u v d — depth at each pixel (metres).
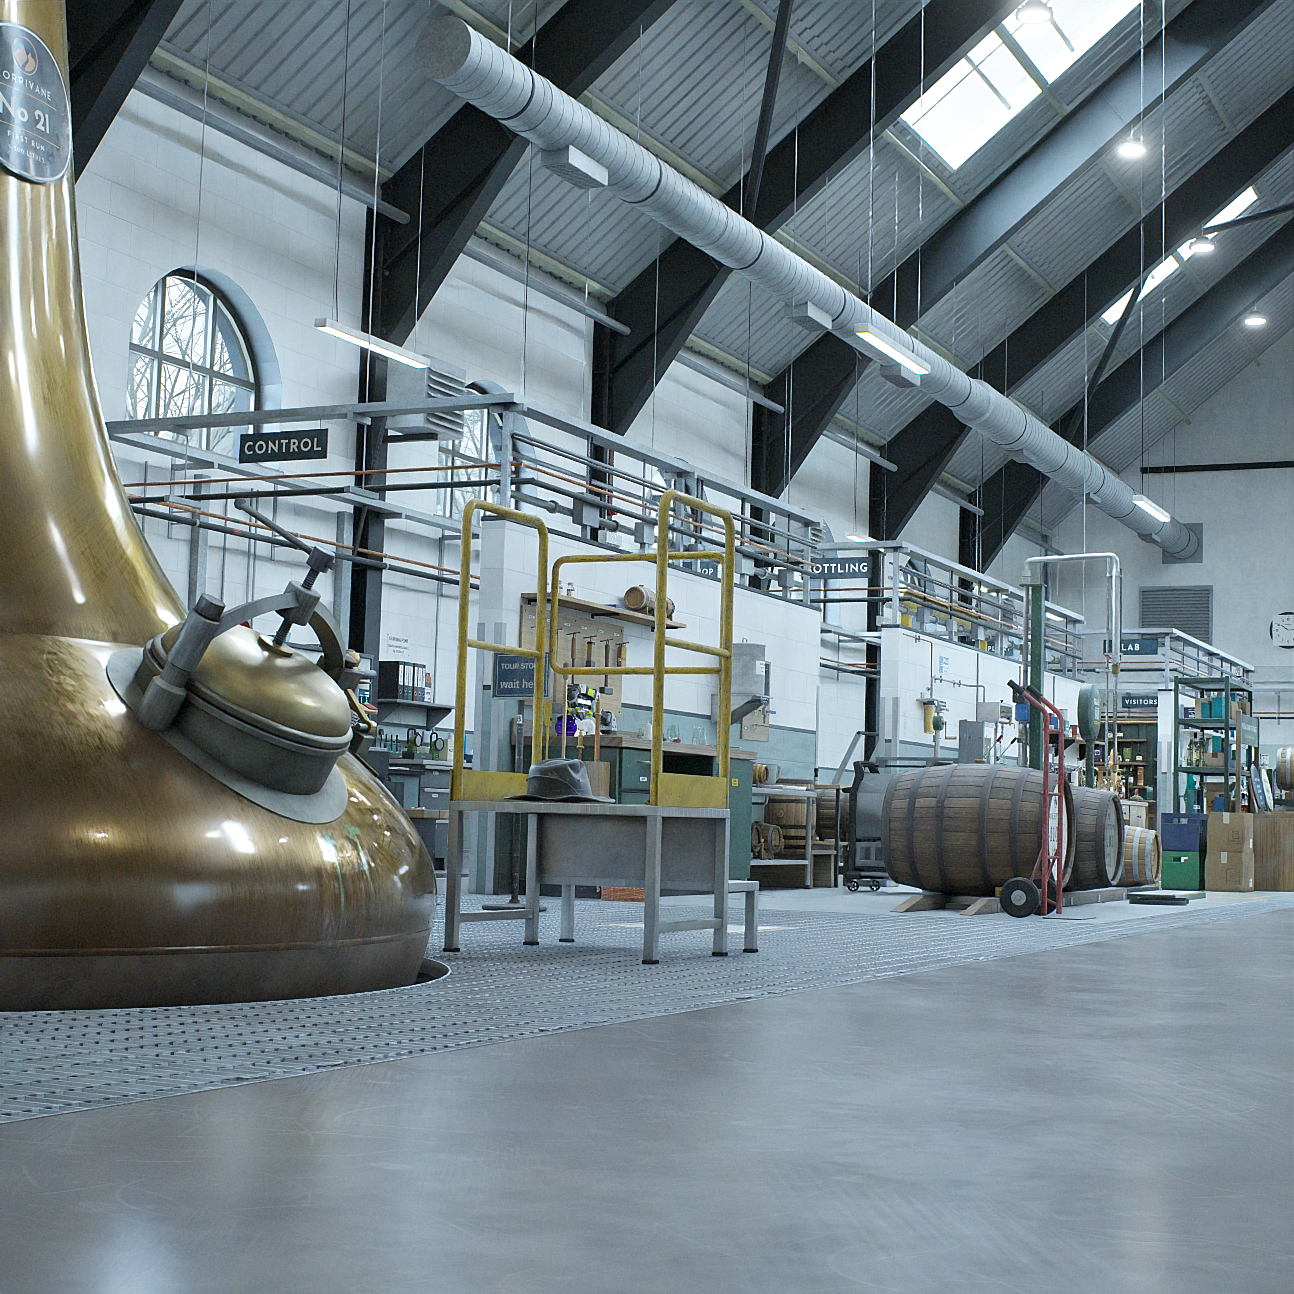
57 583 5.144
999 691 20.047
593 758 11.555
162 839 4.551
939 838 11.174
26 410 5.378
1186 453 34.529
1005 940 8.253
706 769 12.646
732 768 12.899
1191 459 34.485
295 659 5.083
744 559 14.989
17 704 4.627
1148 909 12.091
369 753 14.903
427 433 16.231
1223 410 34.332
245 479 12.770
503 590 11.725
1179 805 24.342
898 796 11.380
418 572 16.782
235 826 4.731
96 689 4.845
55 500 5.329
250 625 15.089
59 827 4.401
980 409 23.329
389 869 5.221
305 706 4.922
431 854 10.073
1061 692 22.207
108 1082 3.209
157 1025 4.062
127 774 4.611
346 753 5.627
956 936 8.467
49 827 4.388
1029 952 7.440
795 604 15.767
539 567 7.155
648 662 13.427
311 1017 4.355
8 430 5.300
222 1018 4.248
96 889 4.390
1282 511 33.785
